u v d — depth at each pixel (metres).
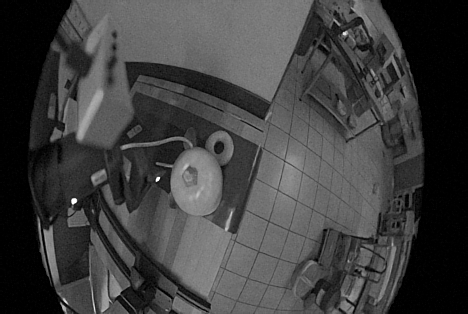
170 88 0.472
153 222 0.377
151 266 0.314
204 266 0.354
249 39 0.216
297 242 1.190
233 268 1.157
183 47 0.299
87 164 0.058
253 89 0.349
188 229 0.376
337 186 1.295
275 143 1.395
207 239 0.371
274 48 0.207
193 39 0.265
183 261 0.356
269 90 0.320
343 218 1.206
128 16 0.186
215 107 0.454
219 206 0.388
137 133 0.164
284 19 0.142
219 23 0.205
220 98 0.469
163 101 0.459
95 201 0.344
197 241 0.370
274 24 0.161
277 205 1.274
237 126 0.435
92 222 0.324
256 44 0.220
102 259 0.324
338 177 1.317
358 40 0.809
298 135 1.418
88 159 0.058
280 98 1.510
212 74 0.368
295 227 1.224
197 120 0.440
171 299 0.285
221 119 0.440
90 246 0.311
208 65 0.339
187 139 0.377
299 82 1.584
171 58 0.356
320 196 1.279
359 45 0.462
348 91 1.547
